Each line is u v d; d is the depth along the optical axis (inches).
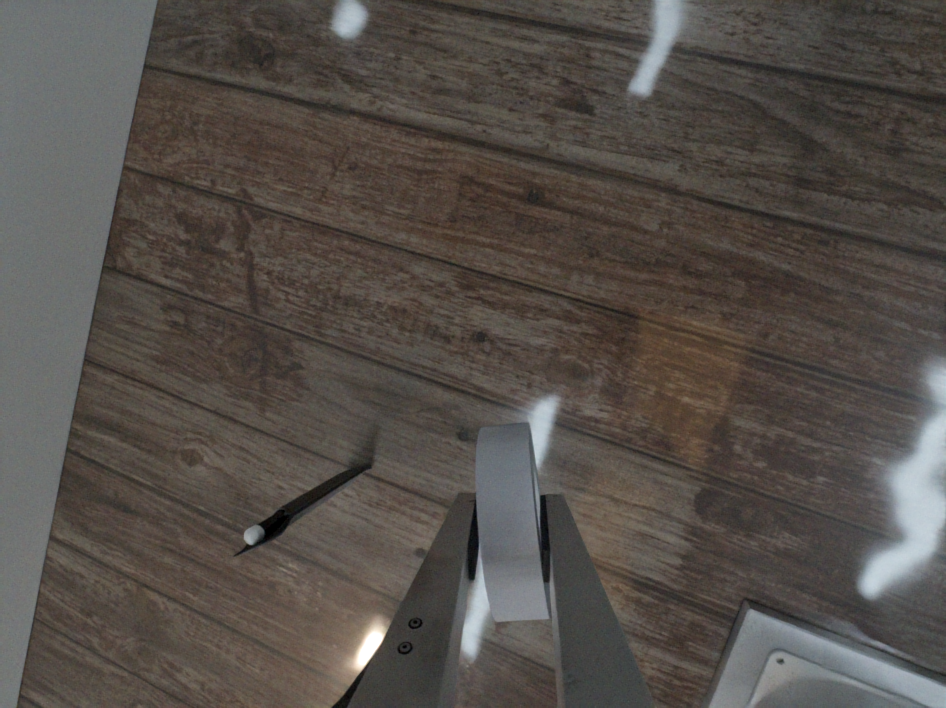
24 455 20.21
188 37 19.37
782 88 14.81
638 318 16.10
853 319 14.71
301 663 19.70
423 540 18.23
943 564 14.50
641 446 16.29
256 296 19.28
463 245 17.30
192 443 20.33
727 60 15.11
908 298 14.36
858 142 14.44
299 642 19.67
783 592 15.54
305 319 18.85
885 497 14.76
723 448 15.72
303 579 19.47
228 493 20.06
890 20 14.09
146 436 20.85
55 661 22.74
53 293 19.35
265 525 13.36
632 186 15.93
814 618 15.38
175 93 19.64
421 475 18.11
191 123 19.54
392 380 18.17
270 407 19.40
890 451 14.67
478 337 17.35
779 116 14.87
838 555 15.13
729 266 15.40
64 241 19.14
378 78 17.68
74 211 19.14
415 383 17.97
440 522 18.04
